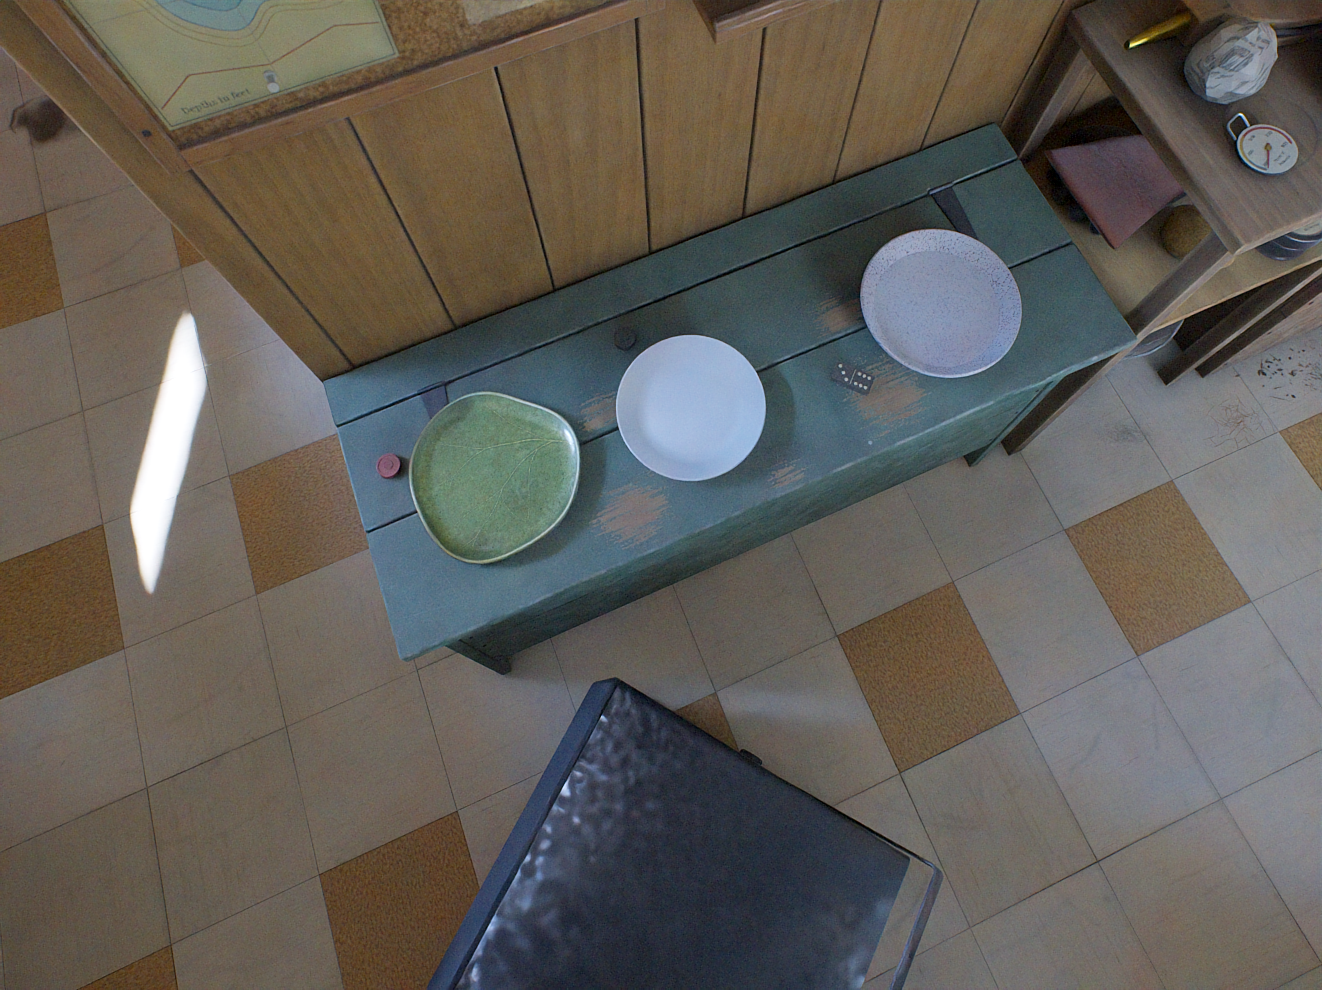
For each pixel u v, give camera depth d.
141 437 1.398
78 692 1.259
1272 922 1.137
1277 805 1.186
